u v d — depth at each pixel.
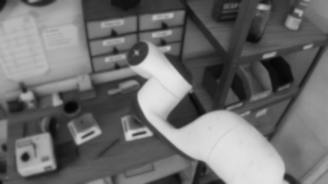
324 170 1.442
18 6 0.676
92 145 0.869
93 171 0.795
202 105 1.107
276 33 1.006
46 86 0.938
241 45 0.789
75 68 0.996
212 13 0.968
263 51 0.886
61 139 0.843
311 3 1.310
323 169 1.447
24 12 0.705
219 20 0.963
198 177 1.449
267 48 0.906
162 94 0.574
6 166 1.061
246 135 0.405
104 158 0.846
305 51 1.428
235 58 0.819
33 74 0.879
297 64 1.505
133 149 0.908
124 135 0.943
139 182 1.137
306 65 1.443
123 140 0.925
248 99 1.180
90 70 1.050
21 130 0.803
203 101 1.125
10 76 0.811
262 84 1.265
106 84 1.111
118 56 0.894
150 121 0.544
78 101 0.998
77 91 1.035
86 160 0.817
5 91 0.834
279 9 1.195
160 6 0.886
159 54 0.595
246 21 0.723
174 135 0.484
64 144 0.800
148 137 0.965
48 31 0.811
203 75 1.169
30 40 0.783
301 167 1.644
